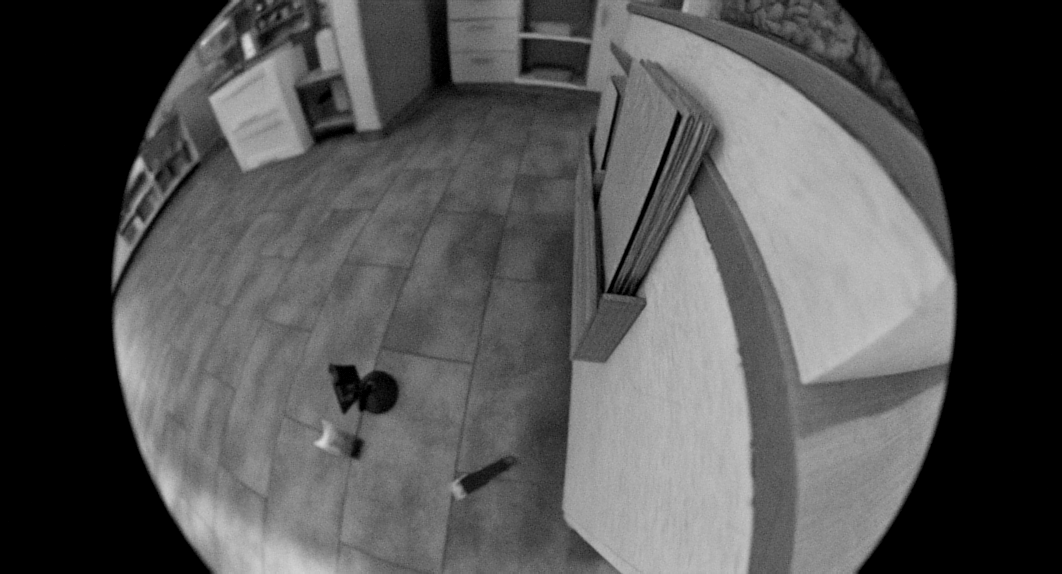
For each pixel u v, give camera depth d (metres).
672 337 0.208
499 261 1.006
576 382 0.629
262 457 0.562
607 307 0.282
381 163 1.344
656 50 0.258
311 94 1.358
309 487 0.553
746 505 0.087
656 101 0.173
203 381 0.633
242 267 0.943
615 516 0.242
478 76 1.791
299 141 1.397
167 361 0.616
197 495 0.381
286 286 0.904
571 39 1.520
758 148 0.118
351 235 1.053
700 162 0.167
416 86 1.677
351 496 0.567
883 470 0.054
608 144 0.383
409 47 1.394
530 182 1.261
